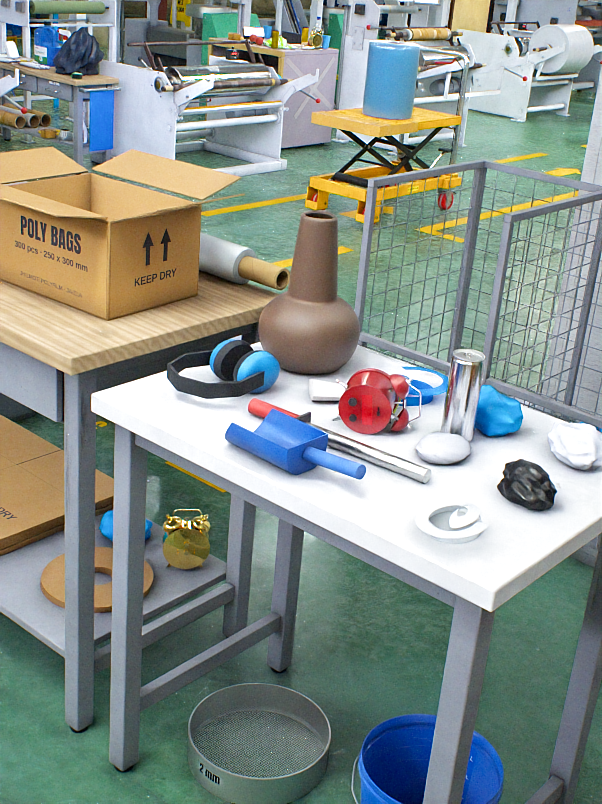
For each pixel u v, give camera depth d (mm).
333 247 2078
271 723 2477
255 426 1900
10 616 2465
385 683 2644
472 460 1848
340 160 8584
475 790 2133
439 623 2894
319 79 8808
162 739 2400
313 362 2097
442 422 1907
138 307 2233
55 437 3713
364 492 1710
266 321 2115
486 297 5590
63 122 9086
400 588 3034
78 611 2259
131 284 2196
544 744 2489
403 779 2195
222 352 2038
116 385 2216
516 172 3774
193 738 2390
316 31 8751
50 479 2943
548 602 3031
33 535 2732
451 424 1887
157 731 2422
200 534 2637
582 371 3812
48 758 2317
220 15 9903
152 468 3565
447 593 1590
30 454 3066
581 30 11246
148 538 2796
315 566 3101
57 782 2256
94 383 2088
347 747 2426
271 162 7984
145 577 2602
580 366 4132
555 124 11305
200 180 2369
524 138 10316
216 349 2050
